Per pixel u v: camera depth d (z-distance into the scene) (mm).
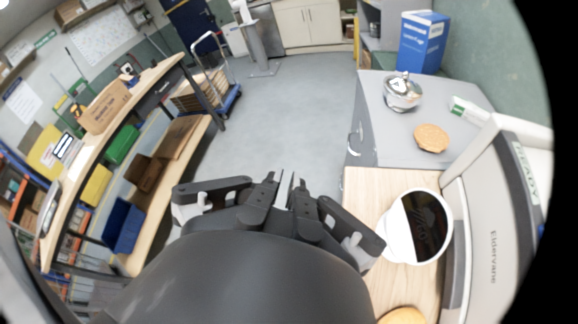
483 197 89
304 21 1733
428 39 326
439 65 473
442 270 129
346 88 1498
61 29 1073
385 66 629
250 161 1353
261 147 1402
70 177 569
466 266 79
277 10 1734
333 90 1538
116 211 1043
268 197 91
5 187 560
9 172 640
